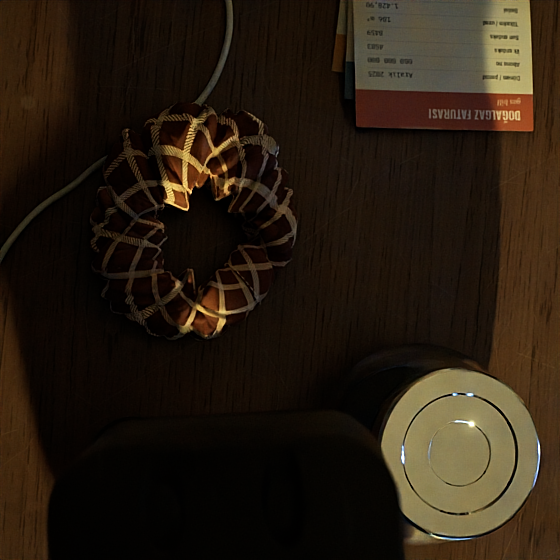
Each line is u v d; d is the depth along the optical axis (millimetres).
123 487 143
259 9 579
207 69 571
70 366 548
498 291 592
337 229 578
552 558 587
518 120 595
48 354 547
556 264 599
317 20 584
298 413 166
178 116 530
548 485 590
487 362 588
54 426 545
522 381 591
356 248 579
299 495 145
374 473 143
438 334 584
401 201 586
